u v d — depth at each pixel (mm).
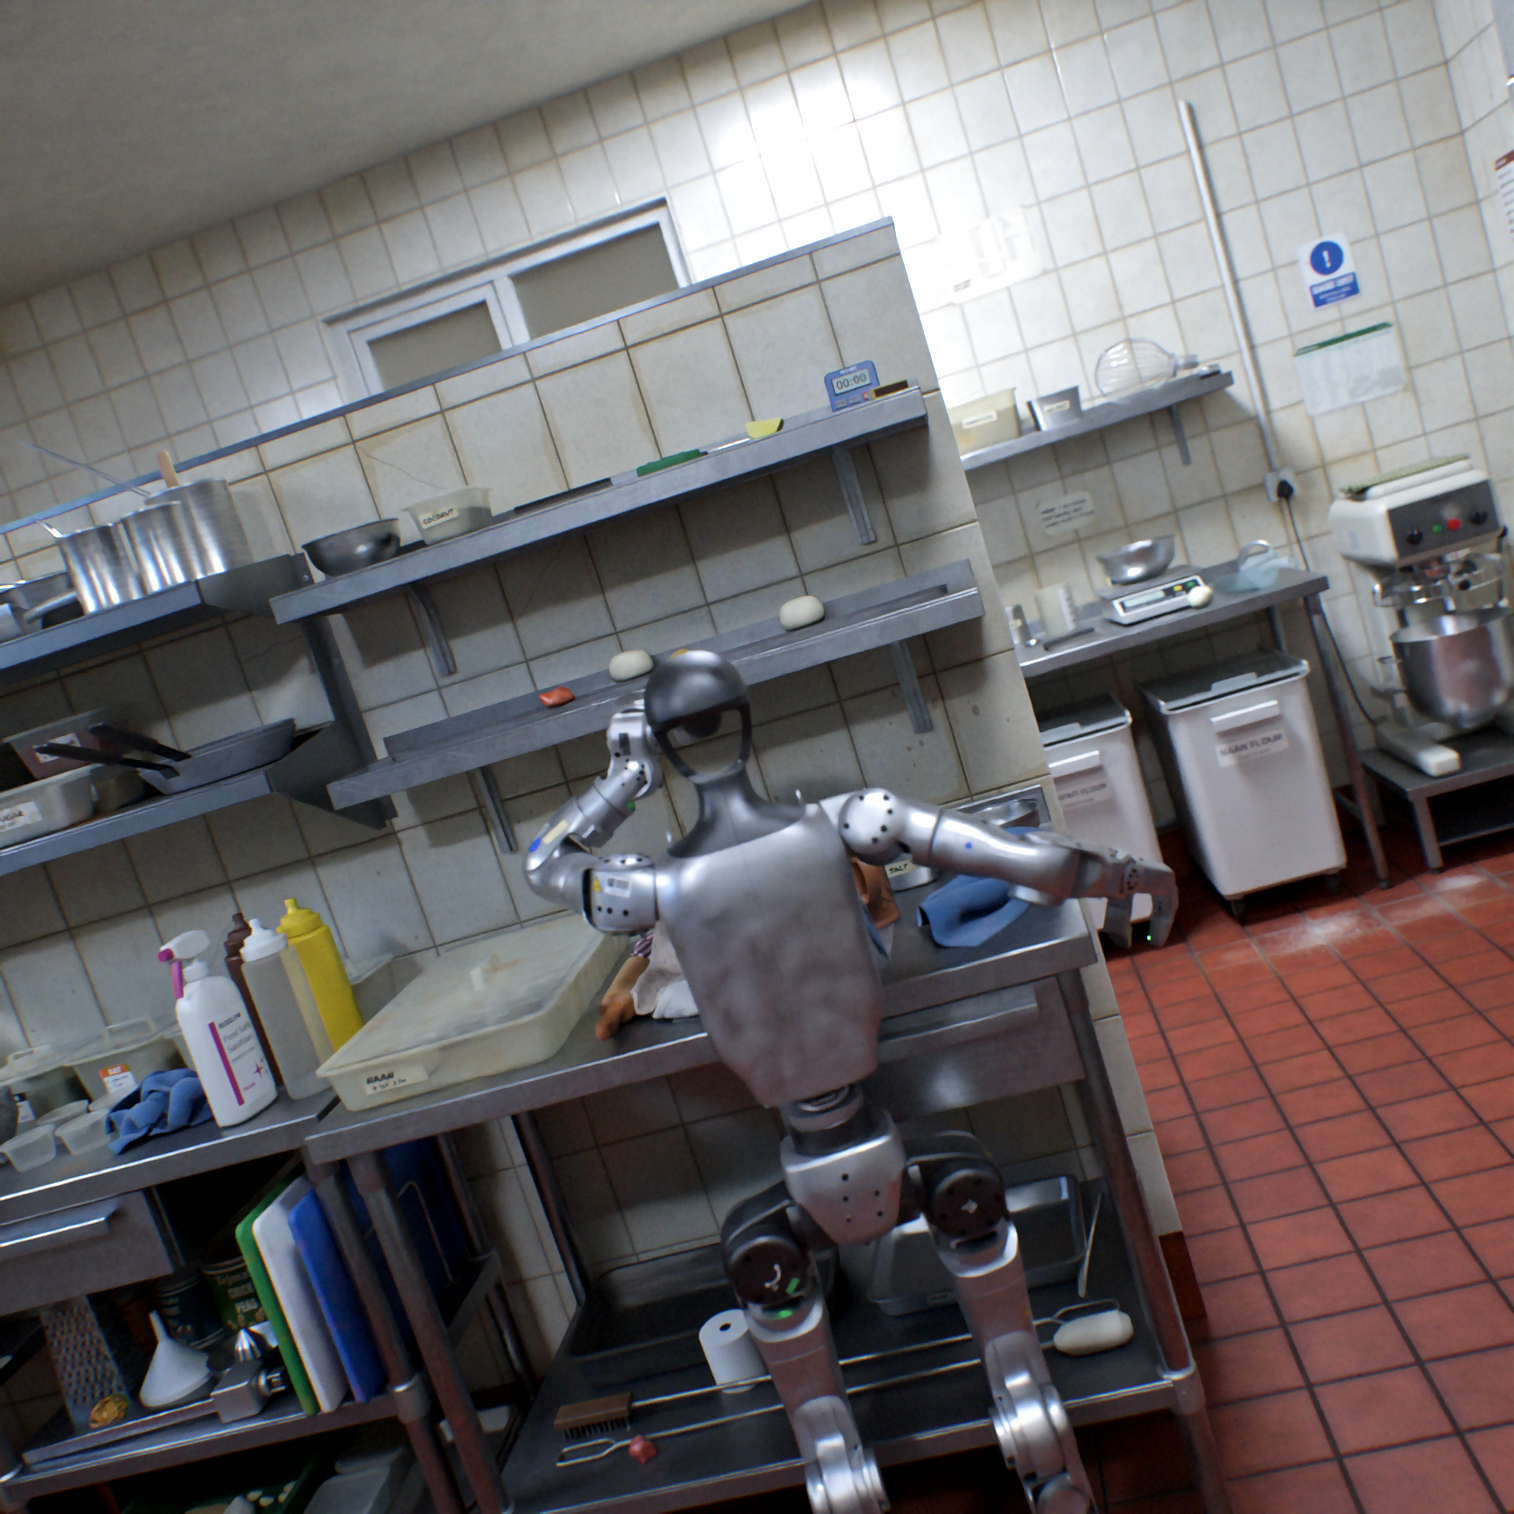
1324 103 4256
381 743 2349
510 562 2273
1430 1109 2793
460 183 4567
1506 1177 2493
